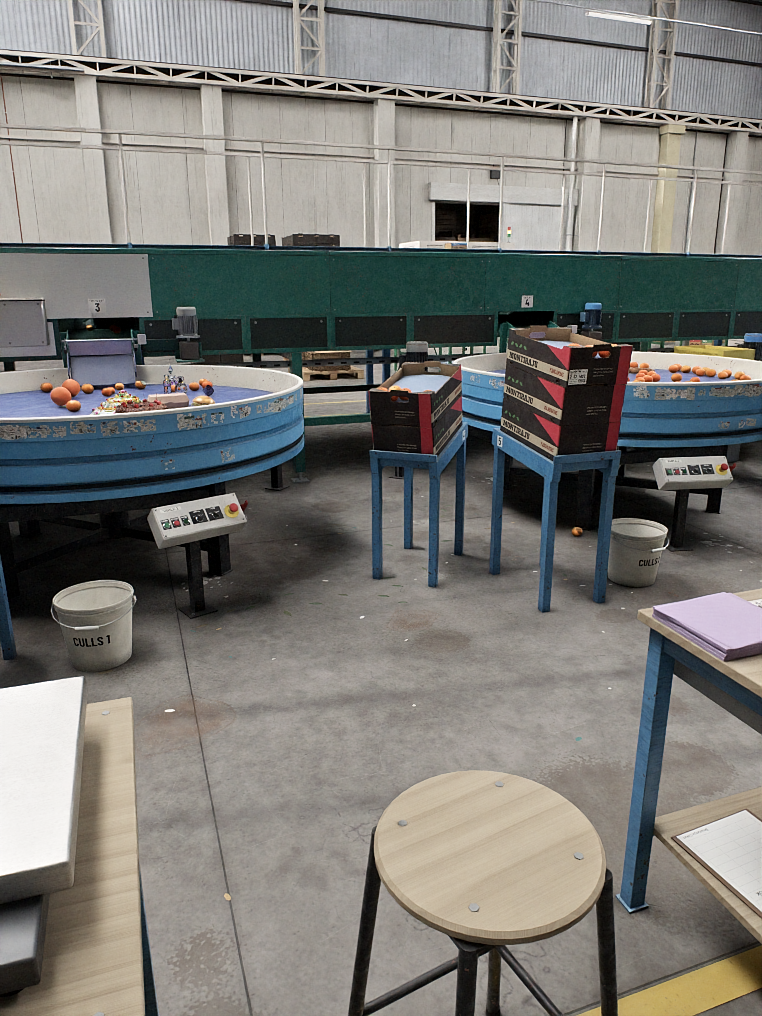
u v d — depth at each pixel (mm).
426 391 3256
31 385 4479
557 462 3042
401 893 957
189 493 3523
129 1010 671
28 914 718
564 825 1076
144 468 2956
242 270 4943
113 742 1076
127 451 2908
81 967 714
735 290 6341
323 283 5147
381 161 7761
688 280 6152
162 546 2990
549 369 3035
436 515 3428
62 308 4640
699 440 3861
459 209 24349
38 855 744
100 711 1156
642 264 5963
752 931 1376
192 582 3214
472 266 5481
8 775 869
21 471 2827
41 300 4441
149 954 1276
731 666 1287
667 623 1442
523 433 3284
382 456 3421
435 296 5447
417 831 1066
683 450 4448
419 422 3294
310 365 5356
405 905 946
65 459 2851
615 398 3038
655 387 3769
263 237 15676
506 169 8241
